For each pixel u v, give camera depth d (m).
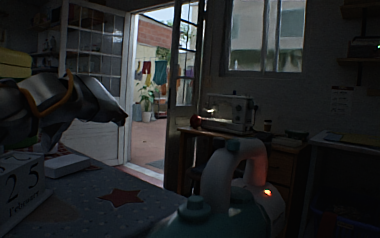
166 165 2.181
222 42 2.271
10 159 0.344
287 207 1.455
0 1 4.317
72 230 0.305
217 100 1.907
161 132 5.869
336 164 1.705
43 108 0.254
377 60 1.344
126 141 3.277
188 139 2.398
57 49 4.346
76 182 0.463
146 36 8.004
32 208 0.338
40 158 0.372
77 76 0.342
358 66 1.593
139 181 0.502
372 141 1.246
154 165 3.316
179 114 2.229
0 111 0.216
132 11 3.007
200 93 2.416
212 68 2.324
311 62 1.786
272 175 1.510
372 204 1.495
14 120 0.226
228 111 2.240
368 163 1.576
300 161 1.503
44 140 0.356
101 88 0.377
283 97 1.931
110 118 0.378
